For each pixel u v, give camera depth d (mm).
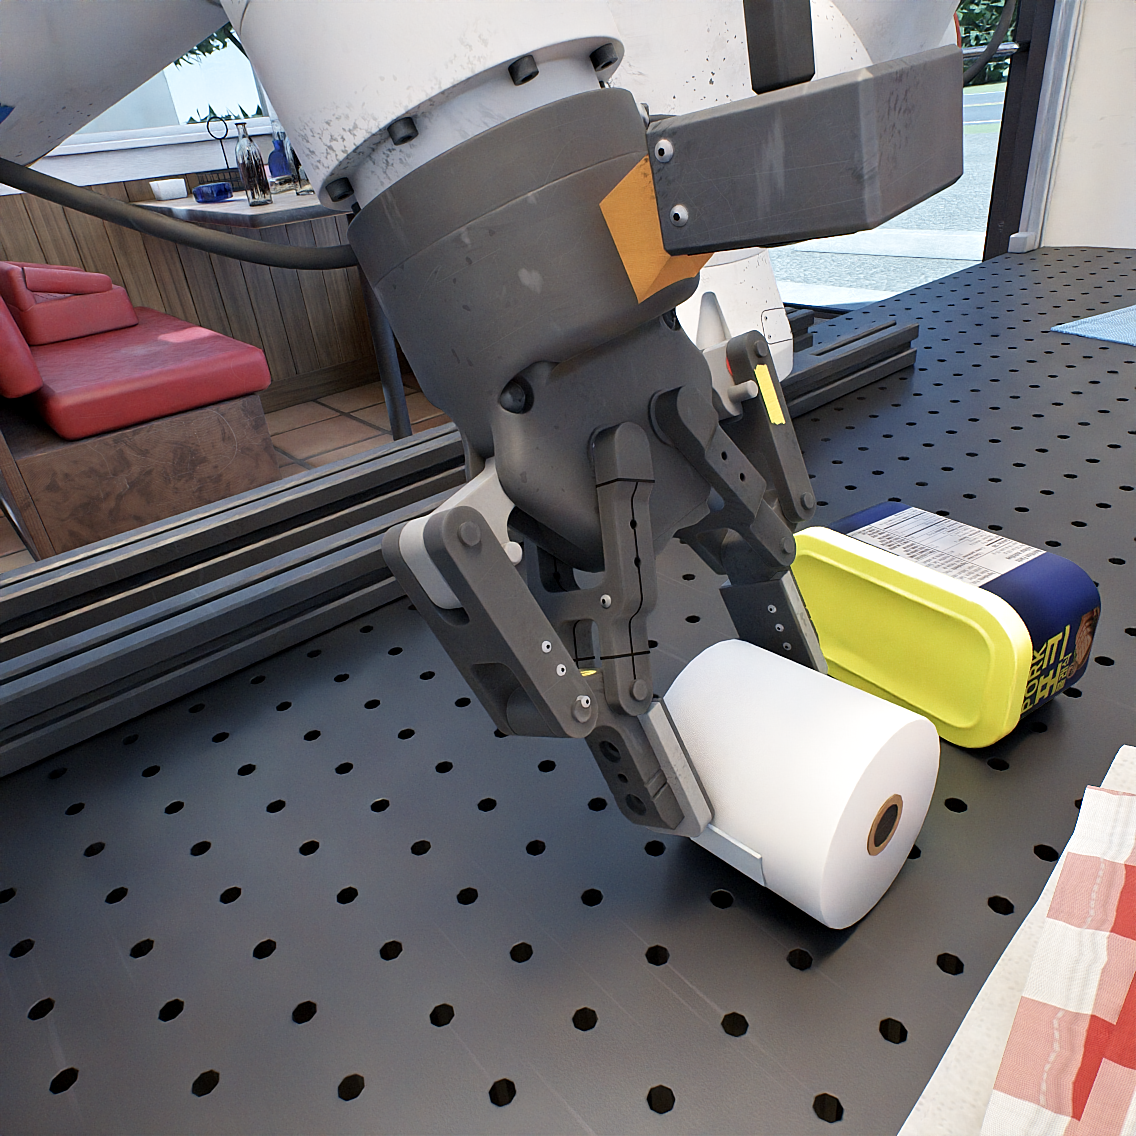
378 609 400
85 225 2692
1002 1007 203
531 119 174
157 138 2705
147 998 232
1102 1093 177
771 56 146
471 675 199
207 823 287
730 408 256
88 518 1990
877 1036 203
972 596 262
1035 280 819
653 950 230
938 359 642
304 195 2357
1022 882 236
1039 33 1873
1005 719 265
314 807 288
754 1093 195
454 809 281
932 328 718
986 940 222
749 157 147
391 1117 198
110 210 201
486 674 201
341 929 244
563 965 227
